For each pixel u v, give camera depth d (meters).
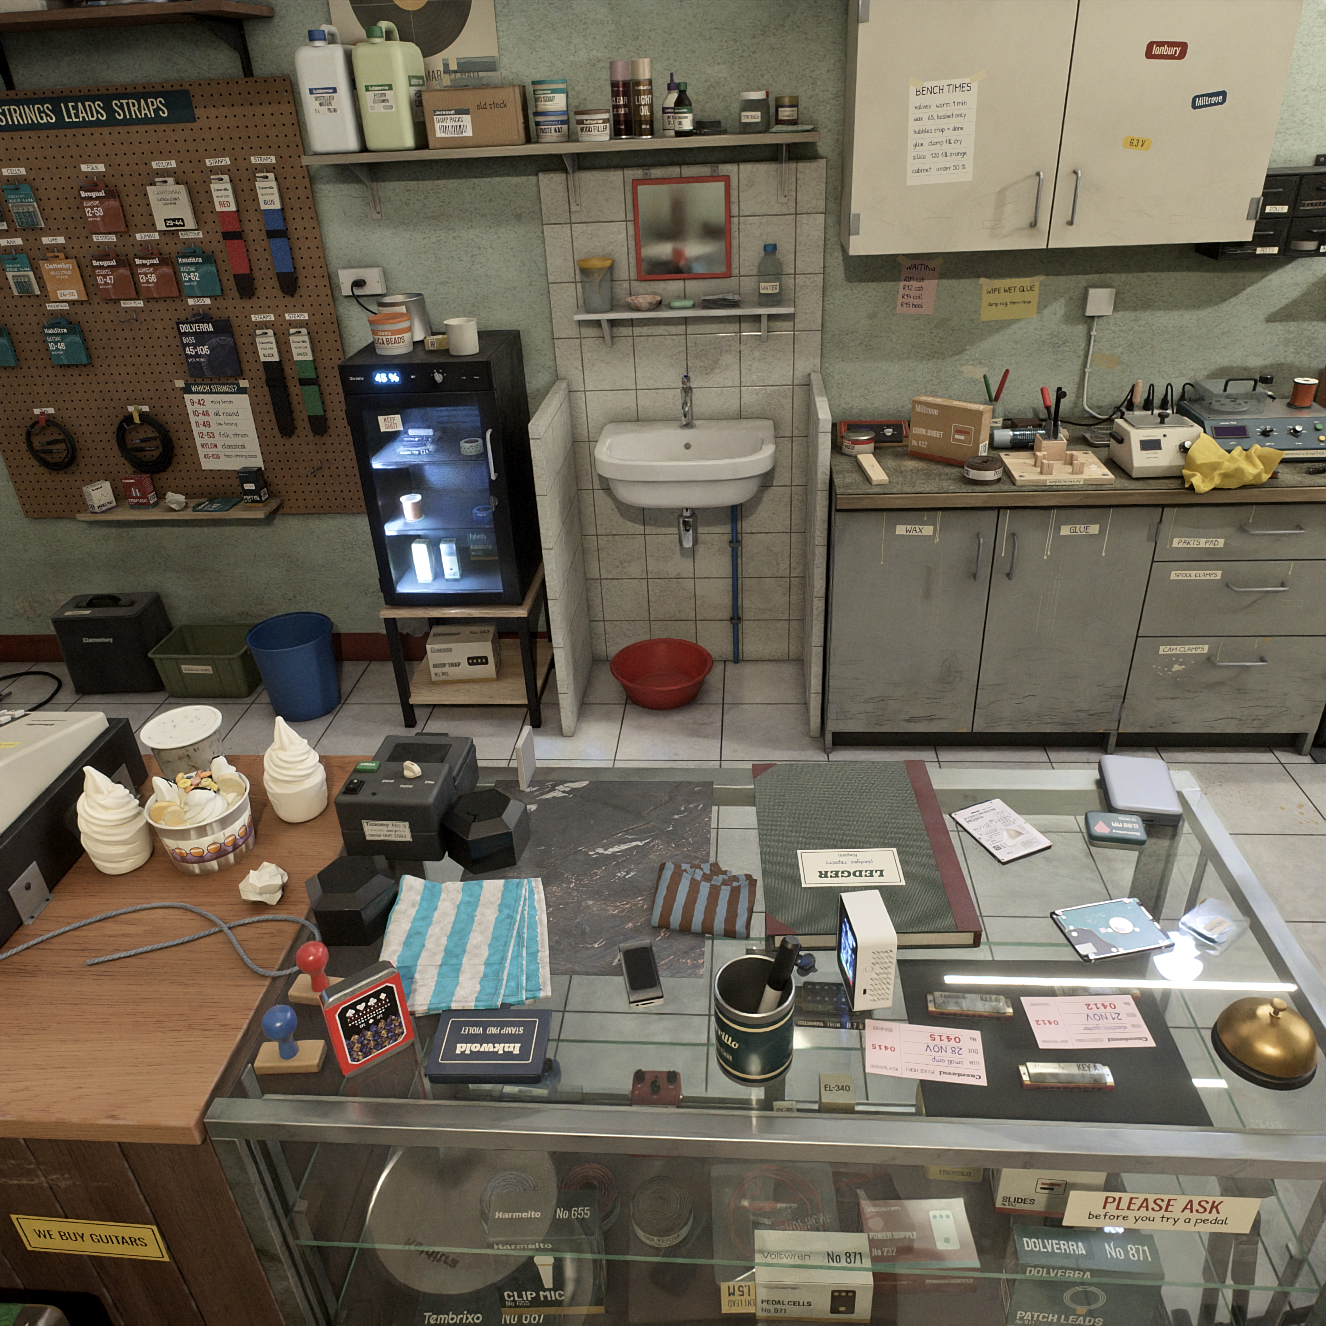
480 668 3.139
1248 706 2.717
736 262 2.795
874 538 2.563
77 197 2.824
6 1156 0.968
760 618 3.325
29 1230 1.027
